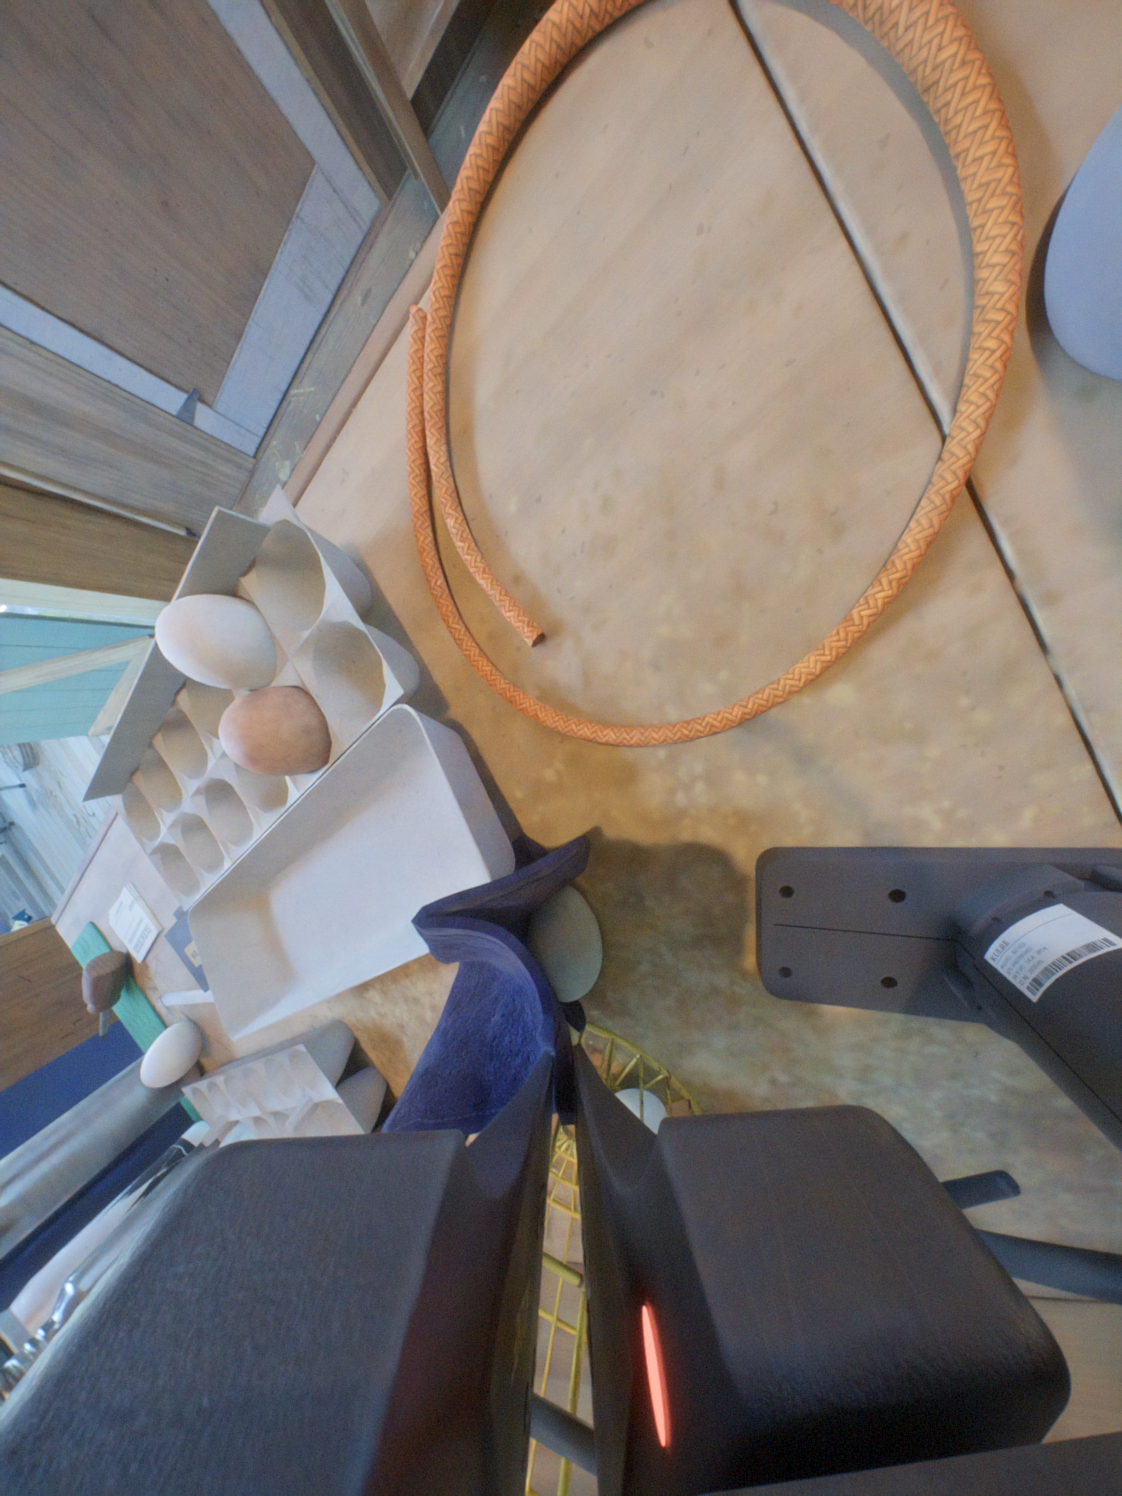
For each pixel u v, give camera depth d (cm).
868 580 11.0
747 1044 16.6
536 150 10.8
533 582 14.2
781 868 13.0
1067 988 8.6
